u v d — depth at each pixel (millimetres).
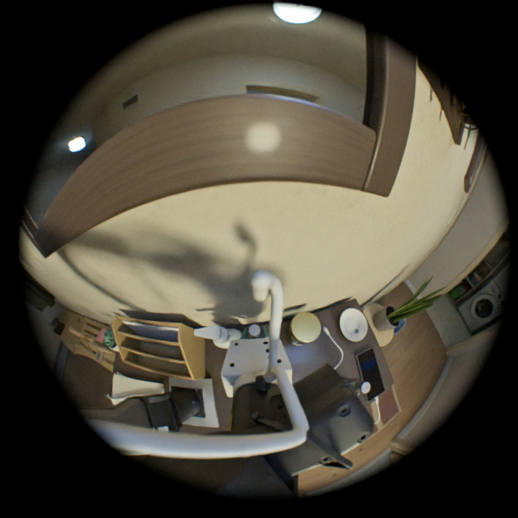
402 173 73
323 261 158
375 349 215
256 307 232
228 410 136
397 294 1064
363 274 242
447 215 172
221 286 156
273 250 125
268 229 106
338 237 130
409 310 320
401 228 146
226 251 115
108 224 58
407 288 1096
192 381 172
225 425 103
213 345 260
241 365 107
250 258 127
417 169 65
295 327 223
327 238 127
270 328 68
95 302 148
